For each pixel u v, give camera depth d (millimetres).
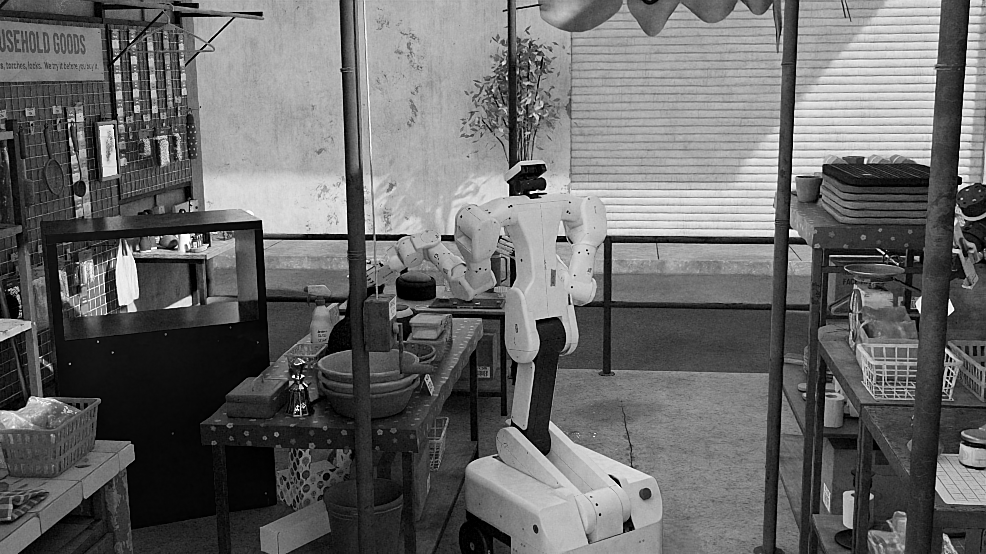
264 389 3369
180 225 4243
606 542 3670
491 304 5713
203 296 5543
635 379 6364
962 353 3052
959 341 3185
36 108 4690
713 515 4450
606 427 5534
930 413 2024
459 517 4456
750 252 9767
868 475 2935
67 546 2777
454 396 6075
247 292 4593
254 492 4550
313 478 3898
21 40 4548
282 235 6545
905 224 3721
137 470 4331
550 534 3565
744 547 4155
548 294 3827
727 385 6228
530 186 3805
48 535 2823
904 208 3699
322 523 3716
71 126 4841
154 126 5849
